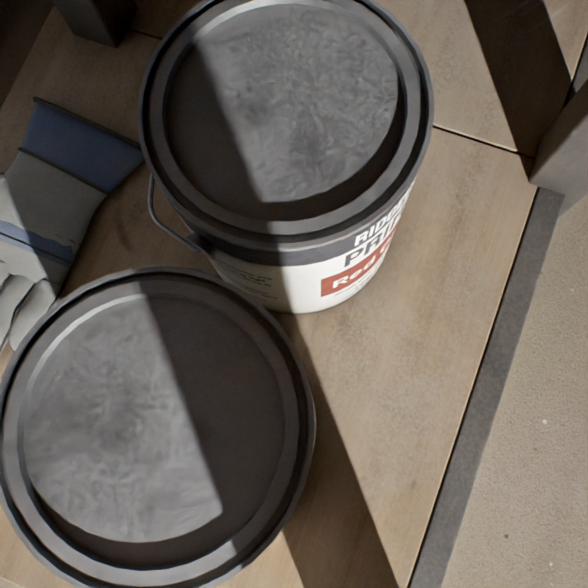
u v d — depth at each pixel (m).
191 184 0.313
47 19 0.560
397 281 0.493
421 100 0.320
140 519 0.285
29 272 0.500
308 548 0.456
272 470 0.286
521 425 0.679
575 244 0.718
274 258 0.324
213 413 0.293
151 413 0.295
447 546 0.451
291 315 0.492
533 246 0.493
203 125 0.324
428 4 0.543
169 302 0.305
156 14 0.555
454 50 0.532
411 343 0.483
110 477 0.290
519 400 0.685
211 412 0.293
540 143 0.509
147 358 0.300
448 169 0.510
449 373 0.476
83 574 0.281
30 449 0.294
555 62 0.525
